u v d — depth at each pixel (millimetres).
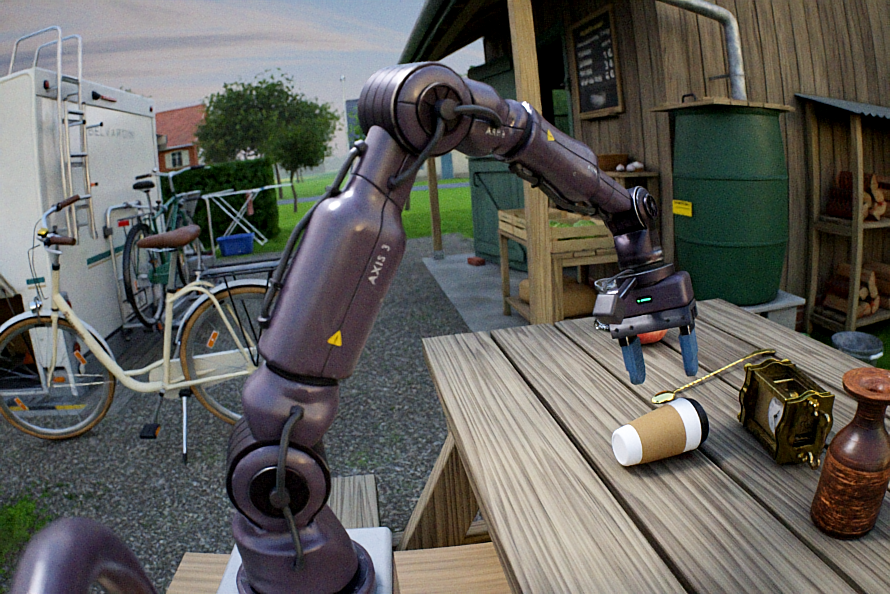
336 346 404
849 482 381
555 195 524
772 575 377
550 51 6019
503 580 688
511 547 492
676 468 584
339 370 411
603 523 509
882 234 2928
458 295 4628
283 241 9209
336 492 1133
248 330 4086
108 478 1976
